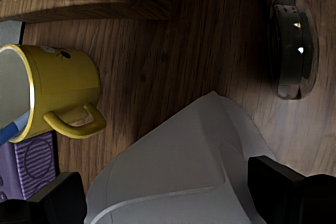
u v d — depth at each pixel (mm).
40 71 147
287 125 182
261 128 190
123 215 78
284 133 184
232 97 194
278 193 67
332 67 161
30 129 148
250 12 177
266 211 76
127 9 166
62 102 172
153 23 203
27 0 124
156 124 218
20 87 201
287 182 61
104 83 228
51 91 157
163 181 79
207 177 77
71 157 257
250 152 147
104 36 220
